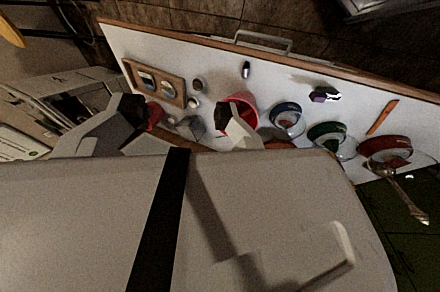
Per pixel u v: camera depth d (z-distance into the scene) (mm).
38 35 824
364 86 178
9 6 900
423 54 536
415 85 614
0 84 934
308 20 605
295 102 236
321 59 641
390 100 178
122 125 58
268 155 52
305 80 203
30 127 1245
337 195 51
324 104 218
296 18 616
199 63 256
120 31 274
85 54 1428
